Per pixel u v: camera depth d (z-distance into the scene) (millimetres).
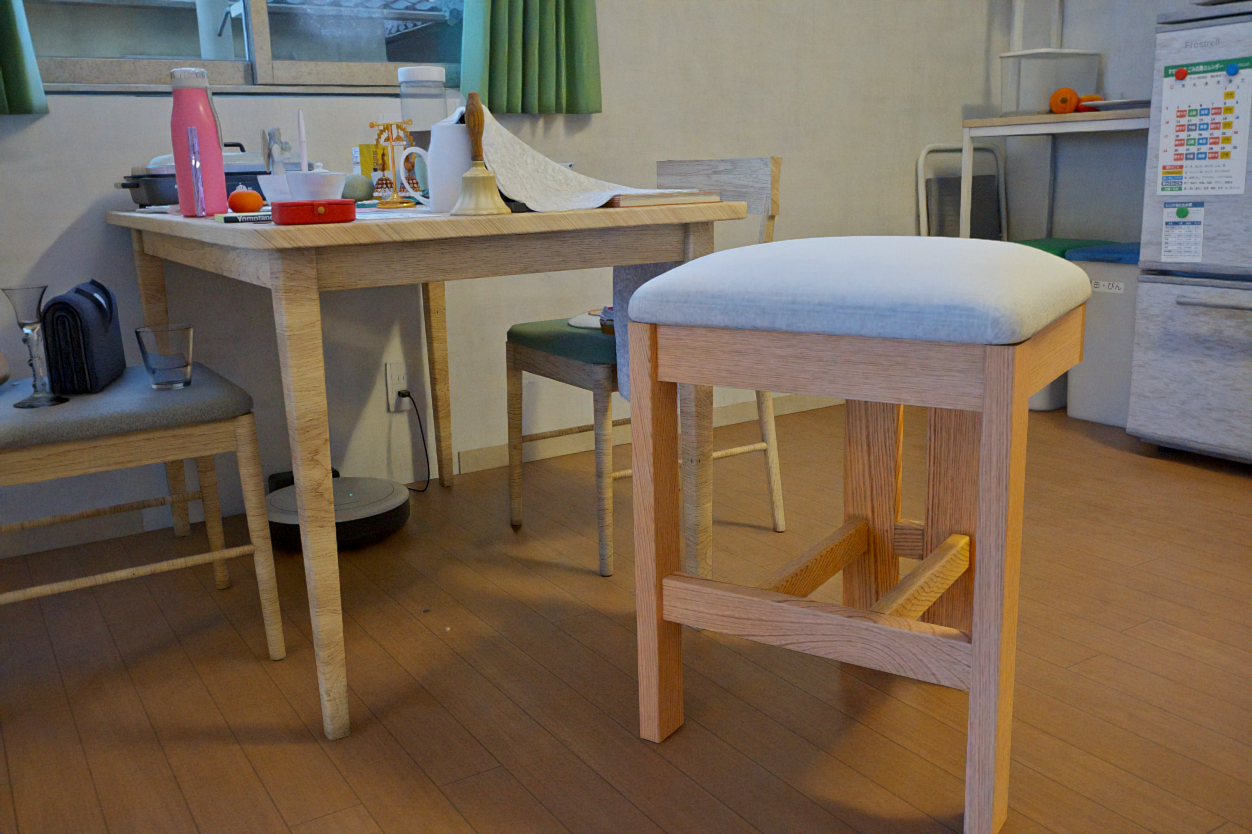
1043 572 2044
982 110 3618
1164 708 1534
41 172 2216
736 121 3102
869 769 1404
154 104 2304
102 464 1591
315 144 2494
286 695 1652
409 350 2700
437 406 2661
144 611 1991
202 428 1657
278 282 1364
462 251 1495
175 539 2383
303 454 1415
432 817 1329
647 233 1648
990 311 1111
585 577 2089
